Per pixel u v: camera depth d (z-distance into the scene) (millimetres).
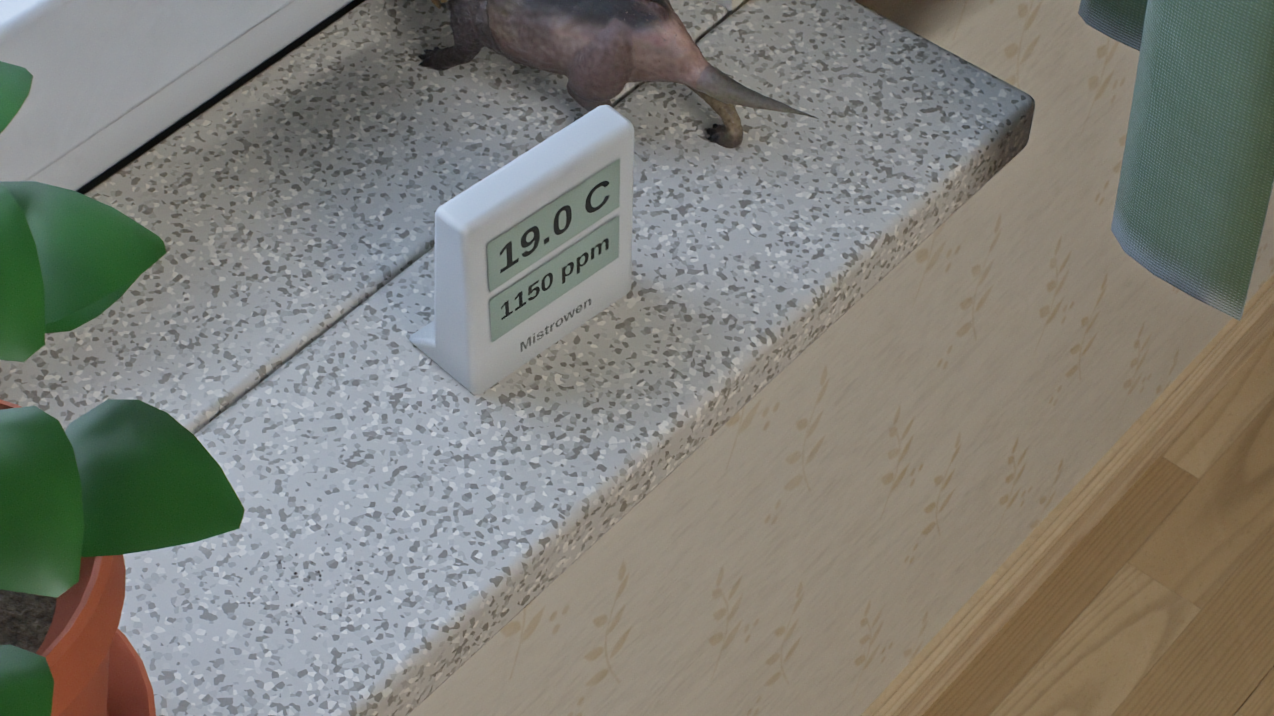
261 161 930
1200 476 1918
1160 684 1785
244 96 955
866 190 923
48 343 865
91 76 854
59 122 853
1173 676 1790
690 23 987
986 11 1212
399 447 835
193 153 932
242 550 804
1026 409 1623
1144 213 858
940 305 1383
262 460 830
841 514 1434
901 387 1402
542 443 836
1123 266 1630
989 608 1764
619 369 860
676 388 854
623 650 1270
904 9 1132
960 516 1630
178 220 908
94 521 601
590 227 840
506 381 855
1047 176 1414
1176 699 1776
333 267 892
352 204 914
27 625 670
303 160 930
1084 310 1611
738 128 932
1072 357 1646
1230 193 820
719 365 862
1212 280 850
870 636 1609
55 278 577
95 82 857
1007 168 1353
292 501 818
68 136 861
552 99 955
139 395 849
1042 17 1277
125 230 595
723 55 974
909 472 1495
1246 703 1774
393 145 937
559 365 861
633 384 855
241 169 927
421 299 882
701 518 1261
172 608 788
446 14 989
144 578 796
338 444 835
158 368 858
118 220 599
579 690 1250
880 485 1464
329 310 878
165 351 863
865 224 910
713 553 1301
